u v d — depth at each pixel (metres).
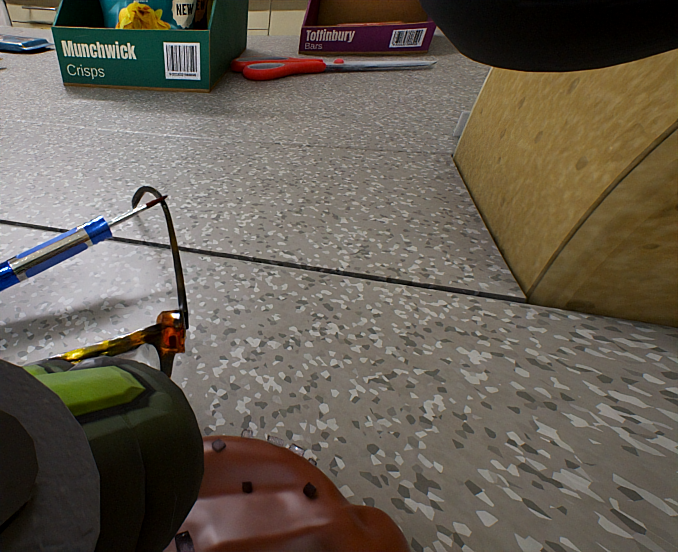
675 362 0.140
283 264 0.181
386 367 0.133
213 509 0.083
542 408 0.124
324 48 0.555
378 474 0.107
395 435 0.115
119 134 0.324
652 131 0.134
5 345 0.145
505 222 0.188
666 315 0.153
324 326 0.148
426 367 0.133
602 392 0.129
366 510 0.086
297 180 0.248
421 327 0.147
